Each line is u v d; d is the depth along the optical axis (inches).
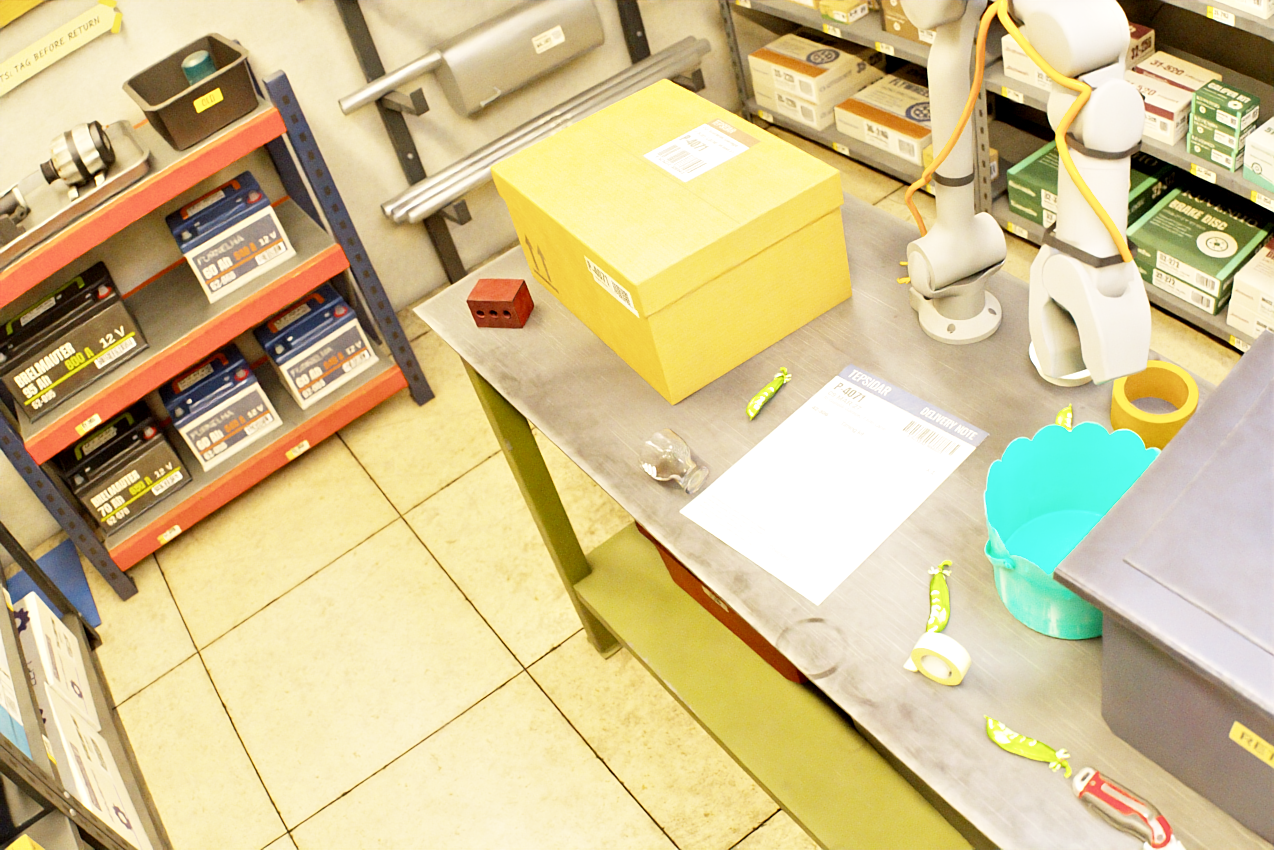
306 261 101.66
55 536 115.12
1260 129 77.90
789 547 46.41
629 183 55.45
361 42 108.25
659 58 128.14
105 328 94.53
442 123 121.36
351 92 113.18
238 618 99.72
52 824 61.52
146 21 96.50
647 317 50.71
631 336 54.34
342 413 110.64
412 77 111.61
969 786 36.66
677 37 134.02
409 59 115.22
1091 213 35.66
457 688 88.56
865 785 64.44
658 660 74.92
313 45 108.11
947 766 37.46
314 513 107.81
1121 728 35.53
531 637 90.72
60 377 93.94
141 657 98.73
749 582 45.67
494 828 78.34
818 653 42.35
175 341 97.38
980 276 52.16
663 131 58.55
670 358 52.75
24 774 59.04
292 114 92.53
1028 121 120.31
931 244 50.24
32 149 95.44
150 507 105.58
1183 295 93.56
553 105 128.64
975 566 43.42
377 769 84.33
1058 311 38.43
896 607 42.99
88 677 91.82
